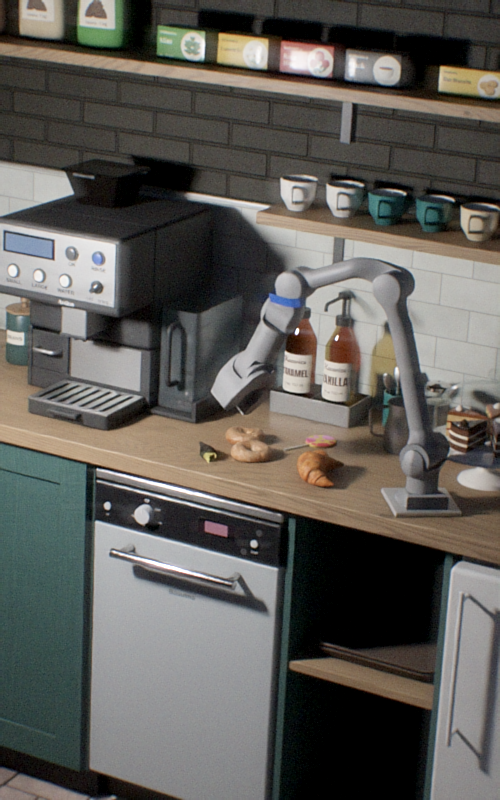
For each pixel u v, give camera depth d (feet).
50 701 14.444
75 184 15.396
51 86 15.297
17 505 14.089
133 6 14.732
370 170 14.118
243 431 13.784
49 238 13.658
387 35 13.766
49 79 15.289
